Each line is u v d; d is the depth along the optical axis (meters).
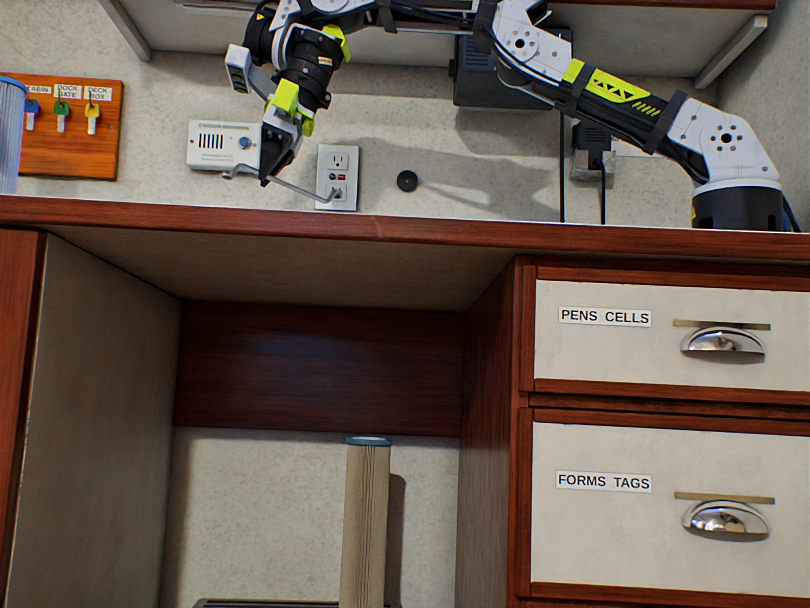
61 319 0.804
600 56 1.274
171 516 1.236
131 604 1.083
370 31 1.220
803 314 0.760
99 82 1.304
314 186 1.306
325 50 0.961
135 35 1.245
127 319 1.000
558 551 0.728
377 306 1.234
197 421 1.235
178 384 1.241
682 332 0.755
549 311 0.755
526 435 0.737
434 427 1.242
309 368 1.249
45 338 0.769
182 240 0.787
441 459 1.256
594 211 1.313
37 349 0.754
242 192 1.302
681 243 0.744
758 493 0.739
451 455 1.257
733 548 0.732
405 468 1.253
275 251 0.821
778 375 0.753
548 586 0.721
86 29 1.329
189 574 1.226
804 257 0.745
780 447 0.744
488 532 0.873
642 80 1.342
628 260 0.777
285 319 1.258
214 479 1.244
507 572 0.738
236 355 1.249
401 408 1.245
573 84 0.899
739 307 0.760
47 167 1.285
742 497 0.736
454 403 1.248
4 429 0.726
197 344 1.250
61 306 0.802
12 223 0.747
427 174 1.314
